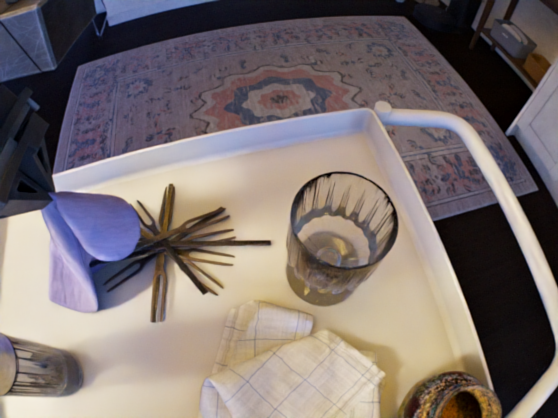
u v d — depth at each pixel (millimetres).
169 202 362
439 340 295
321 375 273
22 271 331
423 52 1803
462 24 1951
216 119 1500
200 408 254
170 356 294
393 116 382
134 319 310
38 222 364
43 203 211
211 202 373
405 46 1824
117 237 268
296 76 1645
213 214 360
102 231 254
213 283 329
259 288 327
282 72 1662
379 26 1936
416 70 1701
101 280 329
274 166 396
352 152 405
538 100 1183
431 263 324
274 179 387
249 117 1502
